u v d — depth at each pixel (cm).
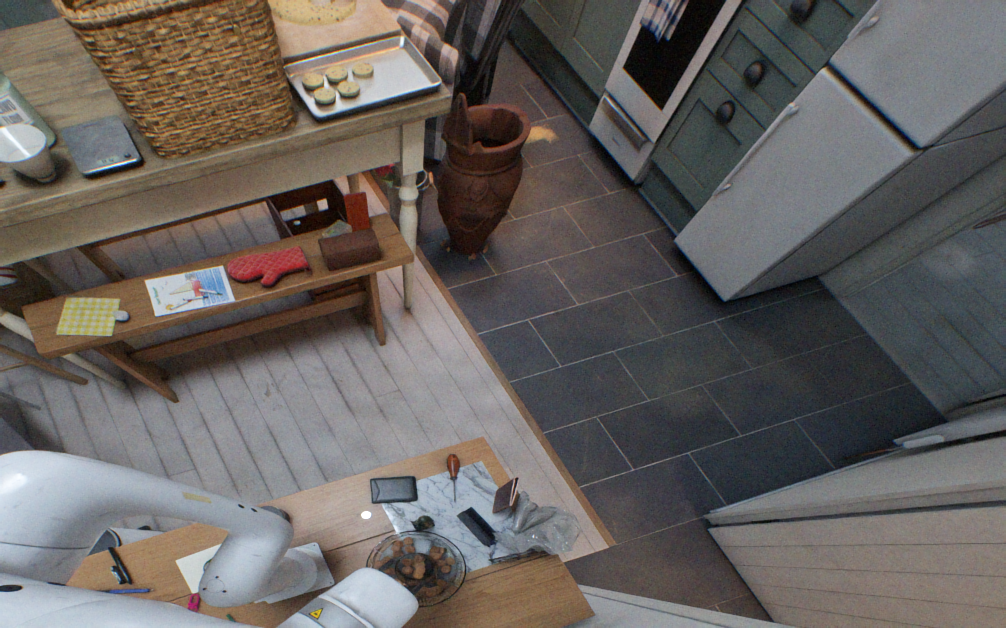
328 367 152.8
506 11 121.6
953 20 82.2
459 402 149.1
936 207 124.6
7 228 85.1
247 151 81.5
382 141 91.6
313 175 94.4
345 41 83.6
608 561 136.2
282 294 110.4
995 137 99.0
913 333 153.1
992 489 71.4
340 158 92.5
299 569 53.4
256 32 66.0
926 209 126.5
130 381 152.5
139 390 151.7
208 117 75.2
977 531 73.7
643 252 162.1
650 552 136.7
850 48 95.7
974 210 118.6
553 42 165.4
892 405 147.0
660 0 121.4
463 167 123.3
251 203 145.3
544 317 156.4
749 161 123.8
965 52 82.8
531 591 62.7
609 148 165.5
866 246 142.7
